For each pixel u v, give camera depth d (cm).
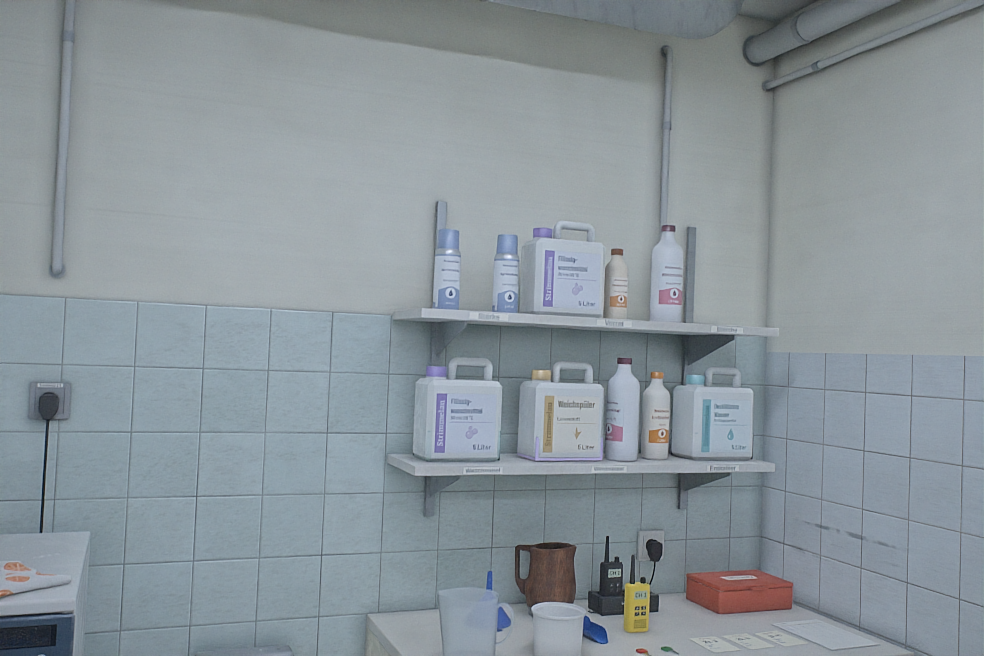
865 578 235.8
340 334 229.6
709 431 244.9
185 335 216.2
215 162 219.8
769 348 275.2
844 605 242.2
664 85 265.6
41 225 206.0
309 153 228.0
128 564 211.1
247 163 222.5
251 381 221.6
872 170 240.2
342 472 229.3
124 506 210.9
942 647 213.2
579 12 222.7
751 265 275.8
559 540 250.8
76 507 207.3
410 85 237.7
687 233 266.5
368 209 233.2
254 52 223.5
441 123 240.7
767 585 248.5
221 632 218.3
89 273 209.5
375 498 232.3
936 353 218.4
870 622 233.6
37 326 204.9
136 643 211.5
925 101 225.2
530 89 250.1
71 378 207.3
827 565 248.6
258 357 222.2
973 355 208.9
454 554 239.8
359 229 232.3
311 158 228.2
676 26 231.0
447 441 218.1
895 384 229.6
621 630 225.4
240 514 220.2
